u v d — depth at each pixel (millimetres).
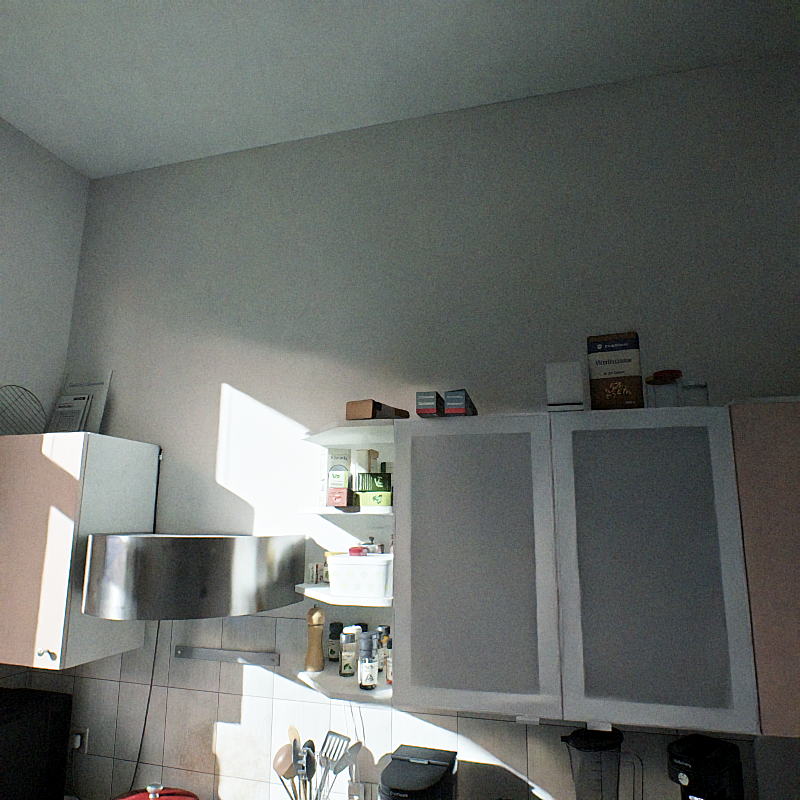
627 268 1808
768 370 1641
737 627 1227
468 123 2065
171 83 1959
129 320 2307
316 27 1733
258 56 1844
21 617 1731
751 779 1455
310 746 1691
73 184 2434
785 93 1780
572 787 1562
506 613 1361
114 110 2089
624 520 1331
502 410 1827
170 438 2143
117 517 1916
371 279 2046
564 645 1313
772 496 1258
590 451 1382
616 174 1878
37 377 2222
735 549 1258
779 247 1697
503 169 1991
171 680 1945
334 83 1962
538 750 1603
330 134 2219
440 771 1463
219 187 2316
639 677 1259
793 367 1624
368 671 1445
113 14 1680
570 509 1368
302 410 2017
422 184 2066
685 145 1835
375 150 2149
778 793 1421
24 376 2167
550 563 1357
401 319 1984
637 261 1804
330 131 2211
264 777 1795
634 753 1538
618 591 1305
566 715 1283
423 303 1973
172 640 1973
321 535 1883
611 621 1297
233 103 2058
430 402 1457
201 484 2069
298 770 1579
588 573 1330
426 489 1472
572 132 1949
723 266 1730
